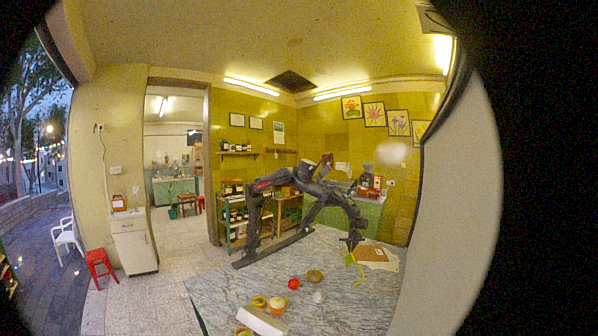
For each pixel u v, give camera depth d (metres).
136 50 1.127
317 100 2.700
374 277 0.562
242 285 0.685
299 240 1.110
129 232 1.419
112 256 1.513
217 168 2.354
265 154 2.787
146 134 4.406
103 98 1.254
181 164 5.215
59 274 0.921
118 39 0.819
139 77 1.459
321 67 1.721
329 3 0.571
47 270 0.811
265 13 0.865
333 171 2.692
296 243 1.070
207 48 1.417
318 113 2.772
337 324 0.376
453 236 0.104
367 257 0.744
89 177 1.309
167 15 0.756
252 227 0.810
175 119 4.551
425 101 1.001
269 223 2.917
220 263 2.018
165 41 1.137
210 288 0.657
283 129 3.025
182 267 1.872
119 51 1.016
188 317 1.084
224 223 2.251
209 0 0.677
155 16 0.719
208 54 1.547
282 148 3.070
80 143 1.183
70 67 0.630
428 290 0.129
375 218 1.661
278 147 3.005
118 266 1.557
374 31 0.675
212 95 2.144
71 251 1.537
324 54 1.395
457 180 0.121
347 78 1.850
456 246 0.080
